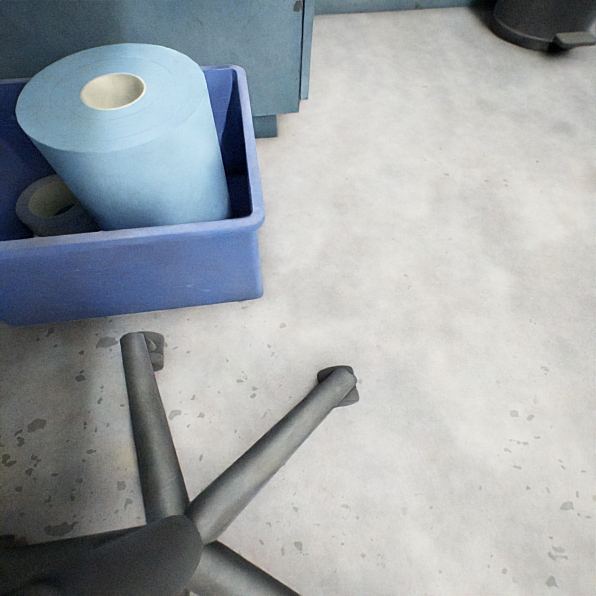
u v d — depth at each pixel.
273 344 0.450
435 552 0.345
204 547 0.257
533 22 0.769
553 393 0.423
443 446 0.393
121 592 0.136
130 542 0.174
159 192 0.337
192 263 0.375
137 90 0.350
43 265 0.342
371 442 0.394
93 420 0.403
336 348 0.448
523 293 0.491
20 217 0.484
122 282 0.391
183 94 0.321
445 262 0.516
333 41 0.821
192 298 0.451
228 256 0.373
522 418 0.408
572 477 0.379
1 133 0.474
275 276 0.501
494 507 0.364
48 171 0.538
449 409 0.412
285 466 0.381
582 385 0.428
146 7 0.432
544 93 0.727
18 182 0.509
